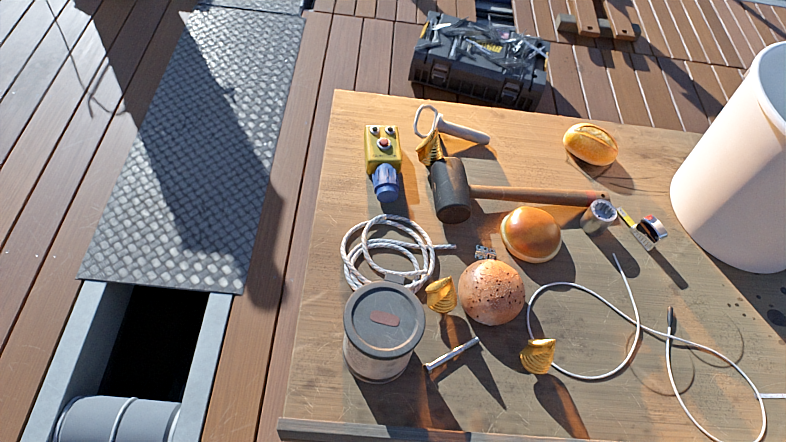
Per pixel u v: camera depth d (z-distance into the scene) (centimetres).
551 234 85.4
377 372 68.6
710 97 244.1
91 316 153.7
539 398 74.3
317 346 75.0
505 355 77.4
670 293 86.6
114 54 216.2
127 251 166.3
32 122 191.6
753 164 77.3
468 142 100.6
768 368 80.7
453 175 87.6
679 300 86.0
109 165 184.7
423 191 92.8
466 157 98.4
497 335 79.0
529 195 90.9
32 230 167.2
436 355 76.2
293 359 73.6
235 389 147.0
